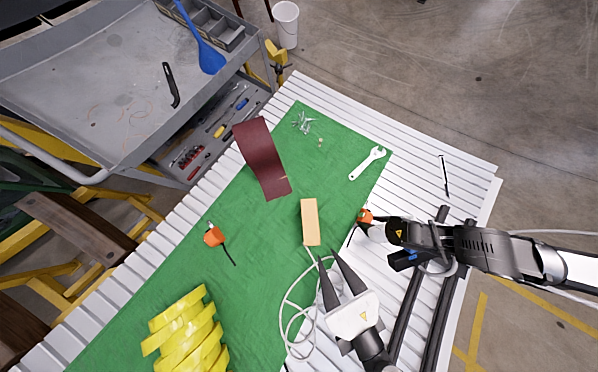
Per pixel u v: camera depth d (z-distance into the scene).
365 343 0.331
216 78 0.671
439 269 0.561
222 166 0.673
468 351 1.103
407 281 0.550
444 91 1.678
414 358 0.499
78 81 0.706
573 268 0.218
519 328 1.142
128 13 0.814
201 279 0.555
